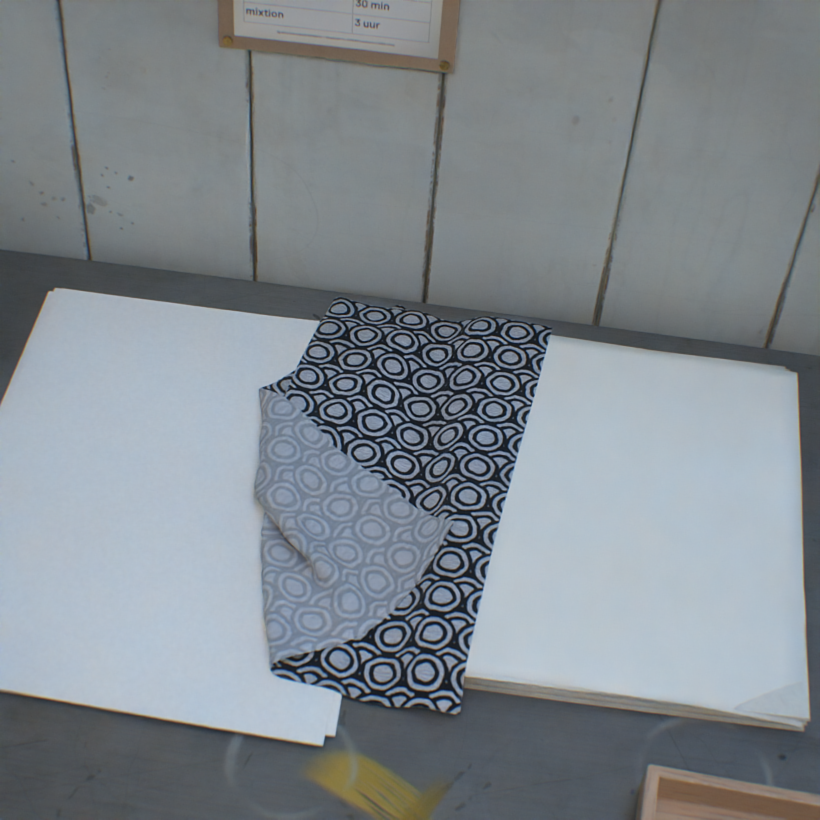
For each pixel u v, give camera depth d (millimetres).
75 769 882
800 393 1152
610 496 1042
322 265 1197
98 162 1148
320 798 879
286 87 1074
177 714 908
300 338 1154
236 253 1199
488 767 901
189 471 1050
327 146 1109
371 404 1100
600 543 1010
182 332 1151
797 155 1057
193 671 931
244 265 1208
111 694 915
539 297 1191
